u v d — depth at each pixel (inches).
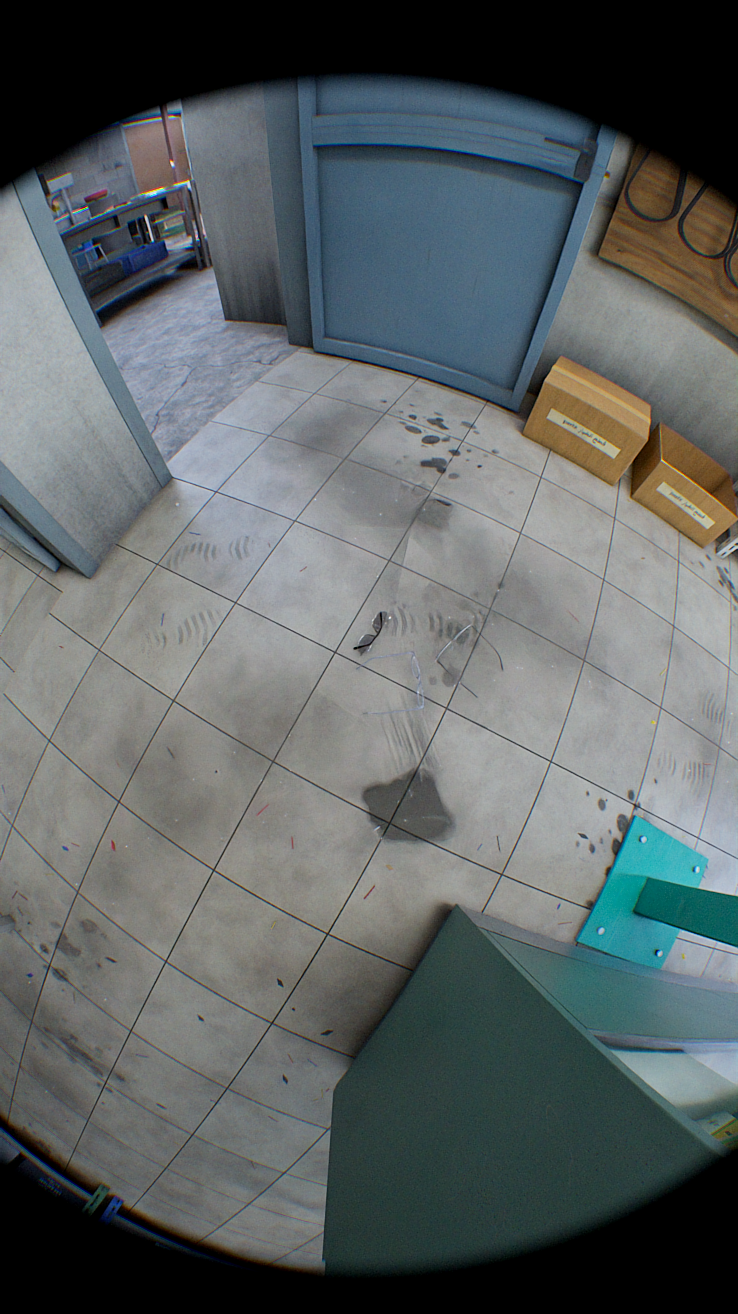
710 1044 7.85
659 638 38.24
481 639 37.58
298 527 40.99
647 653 37.64
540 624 38.22
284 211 28.24
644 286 24.32
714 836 31.45
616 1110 5.03
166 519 41.48
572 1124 5.75
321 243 32.62
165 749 33.98
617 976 18.97
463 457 44.86
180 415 47.57
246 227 35.71
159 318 61.20
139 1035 25.01
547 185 15.59
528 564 40.29
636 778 33.66
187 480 43.30
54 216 59.29
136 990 26.74
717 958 26.69
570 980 15.71
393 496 42.48
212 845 31.65
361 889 30.90
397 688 36.04
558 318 35.98
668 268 19.53
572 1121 5.86
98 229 39.10
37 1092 19.31
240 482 43.02
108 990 26.38
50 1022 23.91
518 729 35.09
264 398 48.27
